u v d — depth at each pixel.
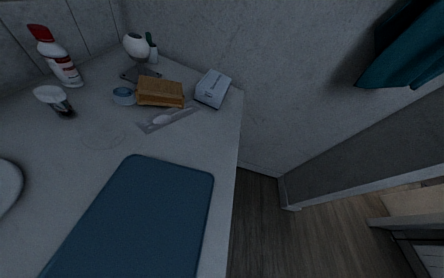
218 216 0.286
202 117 0.444
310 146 0.945
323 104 0.679
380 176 0.638
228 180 0.344
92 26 0.399
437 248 1.171
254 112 0.774
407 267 1.305
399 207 1.627
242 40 0.513
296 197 1.079
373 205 1.675
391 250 1.358
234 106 0.546
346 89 0.607
